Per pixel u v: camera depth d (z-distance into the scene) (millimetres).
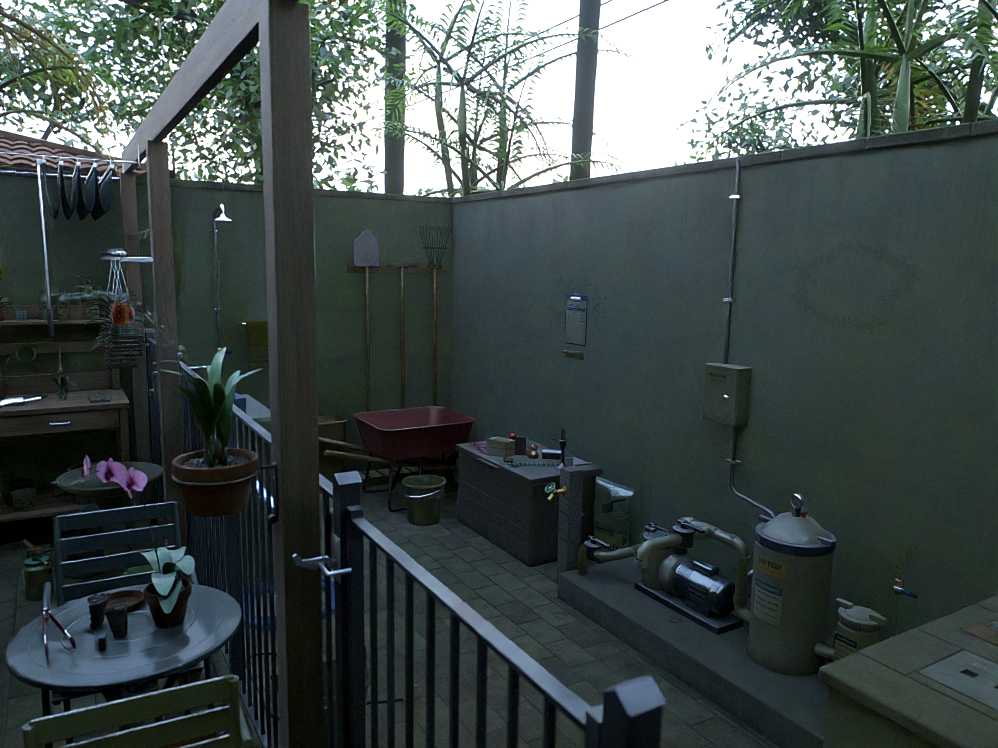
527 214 5237
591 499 4552
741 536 3749
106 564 2665
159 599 1988
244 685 2932
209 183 5197
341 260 5773
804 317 3354
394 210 5937
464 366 6193
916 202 2890
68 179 4772
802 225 3333
